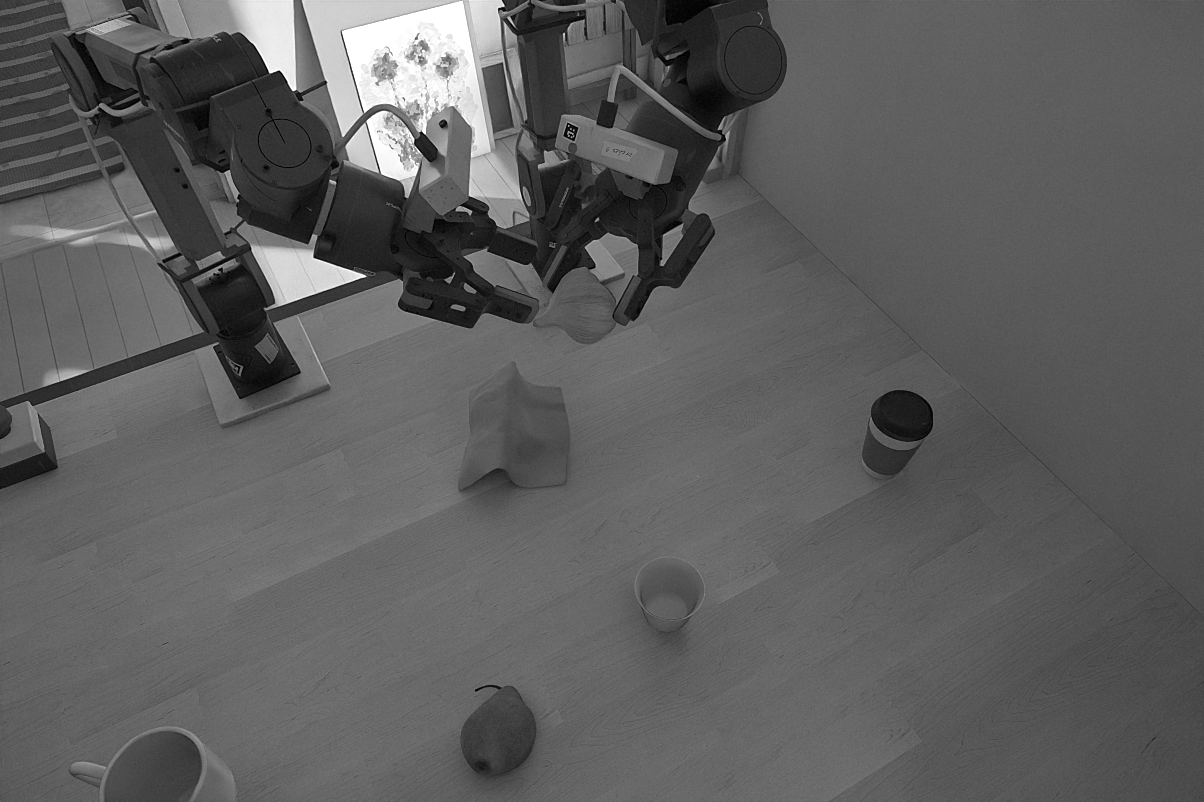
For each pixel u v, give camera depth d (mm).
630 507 992
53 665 873
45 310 2360
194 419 1067
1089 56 791
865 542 966
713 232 701
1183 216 770
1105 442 939
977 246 995
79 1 3405
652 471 1023
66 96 2980
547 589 928
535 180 1089
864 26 1020
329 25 2384
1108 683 868
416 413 1075
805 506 994
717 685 864
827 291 1212
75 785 803
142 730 834
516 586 930
